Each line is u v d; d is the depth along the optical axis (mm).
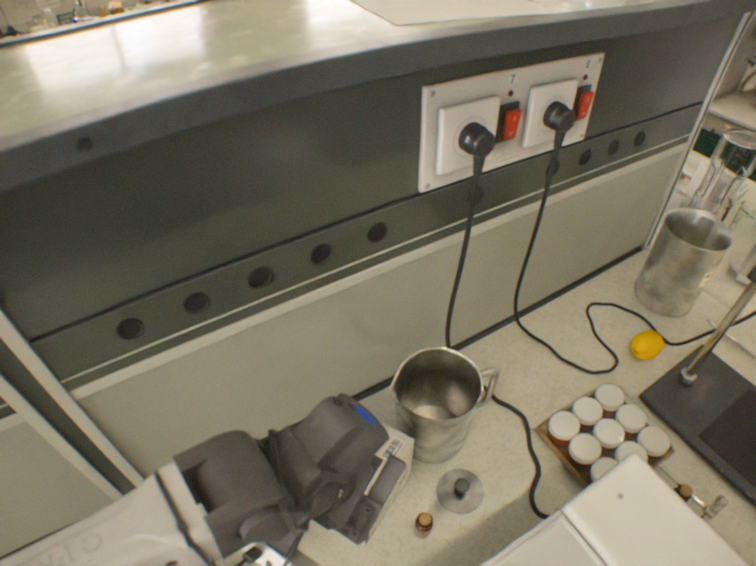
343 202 525
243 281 521
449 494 671
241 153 426
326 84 321
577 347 865
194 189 424
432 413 778
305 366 678
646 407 763
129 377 515
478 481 684
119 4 2902
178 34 401
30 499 555
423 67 351
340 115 454
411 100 484
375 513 467
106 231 401
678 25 472
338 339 677
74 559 259
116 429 561
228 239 477
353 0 459
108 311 453
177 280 475
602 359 842
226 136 408
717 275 992
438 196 596
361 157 499
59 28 458
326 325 645
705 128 2298
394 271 648
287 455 368
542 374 826
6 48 426
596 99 635
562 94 570
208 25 417
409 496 678
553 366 837
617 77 629
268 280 538
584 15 405
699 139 2490
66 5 3177
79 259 403
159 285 467
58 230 376
